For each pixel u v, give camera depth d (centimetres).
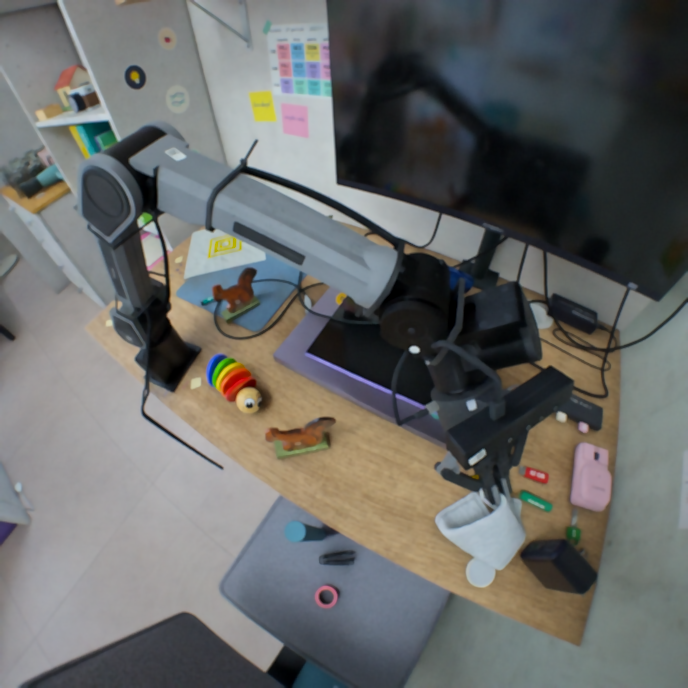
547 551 27.7
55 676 16.6
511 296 24.1
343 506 38.9
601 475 35.0
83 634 70.9
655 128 21.0
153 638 28.4
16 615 70.7
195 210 21.6
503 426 22.3
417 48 28.1
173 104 59.5
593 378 48.2
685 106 18.2
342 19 28.8
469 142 33.8
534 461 40.7
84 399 129.5
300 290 61.6
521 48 23.0
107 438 117.7
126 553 89.9
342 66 33.8
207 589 84.7
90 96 55.1
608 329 54.7
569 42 20.3
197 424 46.4
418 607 49.0
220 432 45.6
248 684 28.7
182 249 74.6
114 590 81.4
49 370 140.3
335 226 24.1
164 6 44.8
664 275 29.8
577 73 21.9
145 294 38.0
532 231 37.6
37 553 85.5
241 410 45.2
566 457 40.4
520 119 28.5
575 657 25.4
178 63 54.8
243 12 45.7
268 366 52.7
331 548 57.2
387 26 27.5
